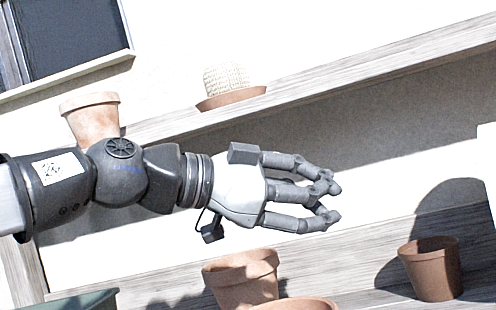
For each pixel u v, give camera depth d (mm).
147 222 1008
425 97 850
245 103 734
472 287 743
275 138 925
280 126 920
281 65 911
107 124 860
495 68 819
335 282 874
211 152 960
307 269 885
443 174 853
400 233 838
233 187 512
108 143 485
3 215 410
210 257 978
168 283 959
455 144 844
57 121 1044
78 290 1013
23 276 1007
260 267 774
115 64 998
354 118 884
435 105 847
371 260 854
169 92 973
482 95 827
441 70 840
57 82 1020
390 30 857
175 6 955
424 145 857
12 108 1070
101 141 492
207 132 890
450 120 843
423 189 863
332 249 870
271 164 567
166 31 964
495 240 800
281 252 895
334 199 905
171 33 962
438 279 712
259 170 527
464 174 844
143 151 498
